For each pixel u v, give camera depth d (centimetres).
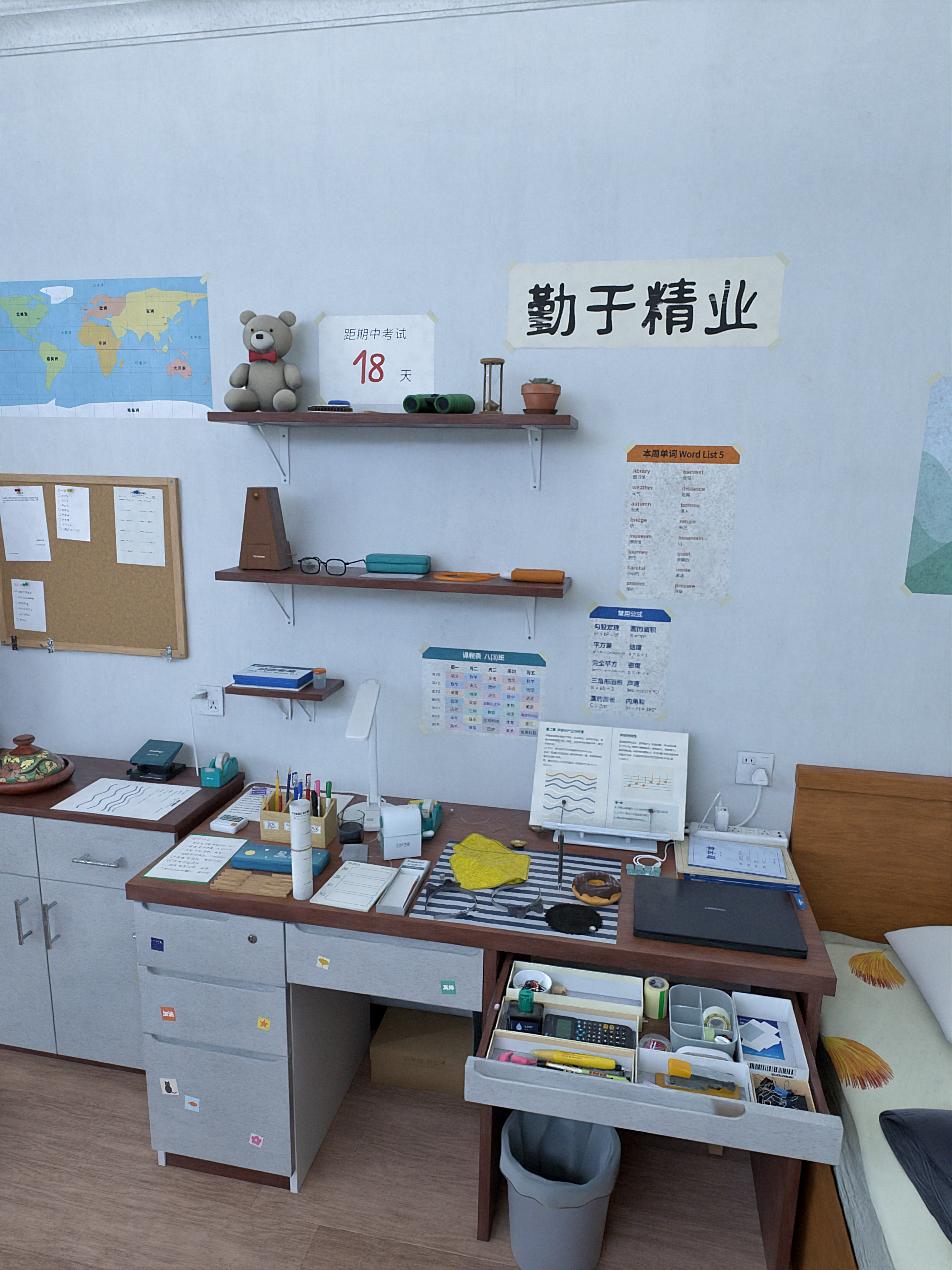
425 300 198.8
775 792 206.1
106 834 204.0
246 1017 178.4
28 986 219.4
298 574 199.7
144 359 216.4
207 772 221.5
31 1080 221.4
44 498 229.7
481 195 191.3
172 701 236.1
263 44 194.3
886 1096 148.6
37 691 244.8
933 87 169.4
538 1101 132.5
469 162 190.4
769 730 203.2
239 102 198.1
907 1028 166.7
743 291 184.2
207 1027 181.2
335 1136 205.1
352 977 170.8
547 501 202.8
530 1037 143.9
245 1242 176.8
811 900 204.3
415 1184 191.9
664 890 174.9
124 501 224.8
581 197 187.1
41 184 212.4
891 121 172.1
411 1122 209.9
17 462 230.4
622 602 204.1
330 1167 196.0
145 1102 214.6
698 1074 135.6
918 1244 120.7
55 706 244.6
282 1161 184.6
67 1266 170.7
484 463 204.0
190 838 198.3
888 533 188.5
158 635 231.3
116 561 229.1
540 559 206.1
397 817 188.6
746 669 201.3
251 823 207.7
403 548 212.7
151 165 205.6
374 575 199.8
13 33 203.5
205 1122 186.9
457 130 189.5
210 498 220.8
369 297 201.4
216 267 207.5
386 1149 201.5
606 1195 163.3
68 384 222.3
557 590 185.6
